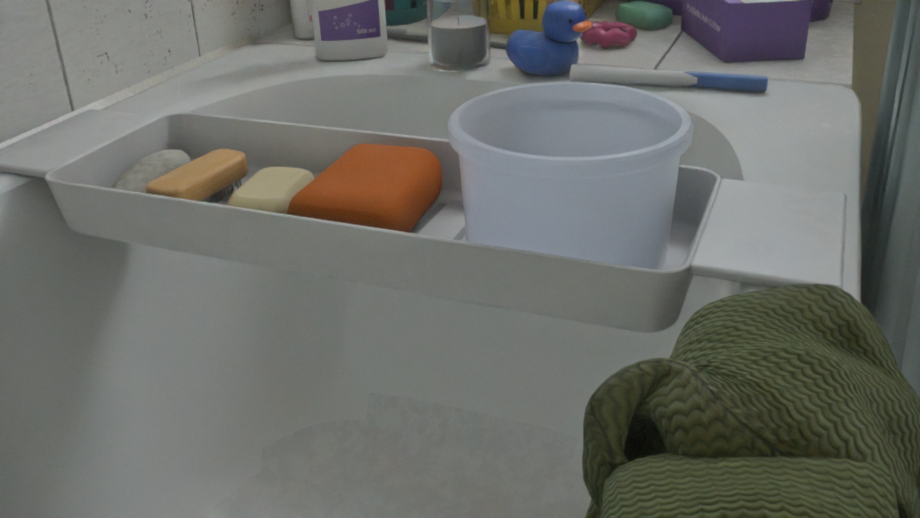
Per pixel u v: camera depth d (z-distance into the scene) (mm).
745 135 734
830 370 389
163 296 870
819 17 1070
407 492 944
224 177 730
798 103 800
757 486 325
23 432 738
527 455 955
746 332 428
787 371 388
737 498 317
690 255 534
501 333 978
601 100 648
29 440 744
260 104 925
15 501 734
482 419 983
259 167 803
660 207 563
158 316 867
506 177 544
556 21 859
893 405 401
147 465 867
